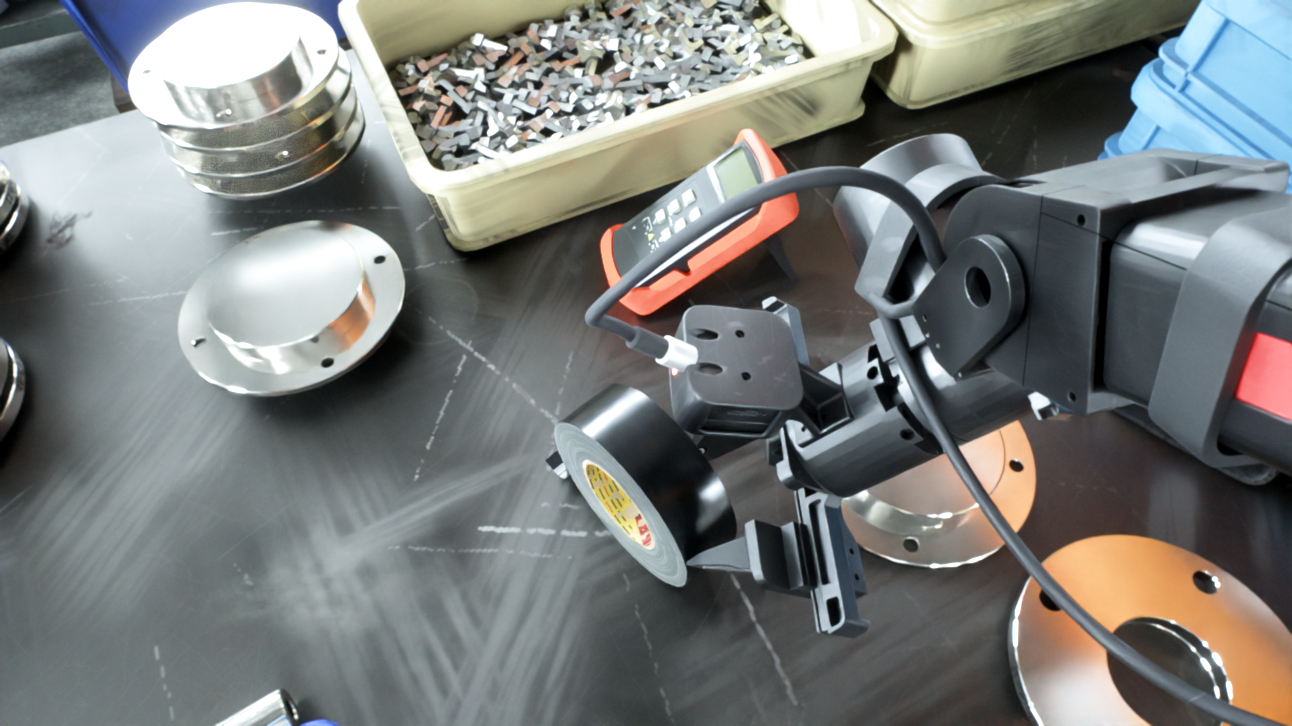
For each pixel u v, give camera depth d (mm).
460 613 475
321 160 668
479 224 621
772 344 310
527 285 624
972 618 471
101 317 609
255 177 629
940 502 489
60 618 476
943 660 457
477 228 624
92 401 565
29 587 487
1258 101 547
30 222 670
